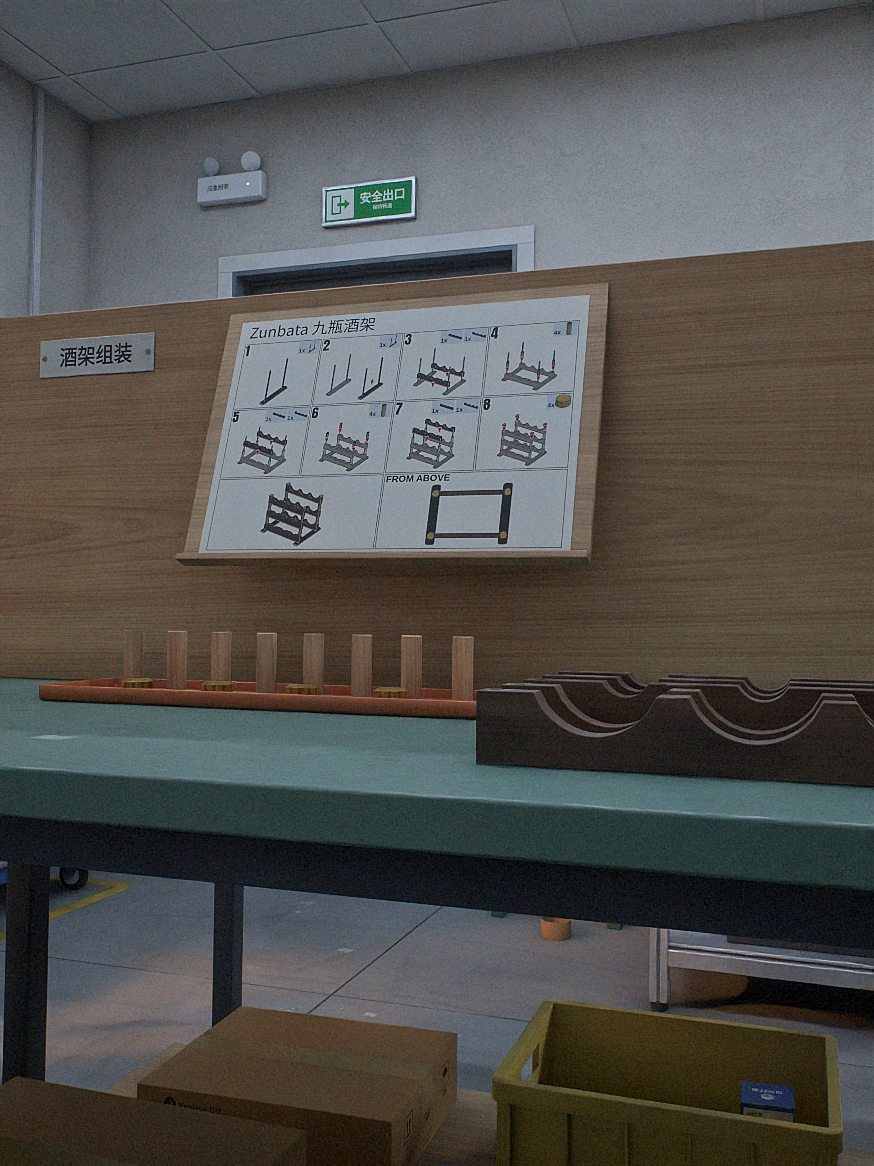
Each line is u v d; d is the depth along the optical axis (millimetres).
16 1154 1101
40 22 3580
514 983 2621
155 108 4189
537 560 1083
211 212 4140
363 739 788
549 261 3715
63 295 4167
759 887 551
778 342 1118
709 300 1142
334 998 2506
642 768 639
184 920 3115
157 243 4211
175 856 658
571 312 1176
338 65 3841
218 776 608
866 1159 1472
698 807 529
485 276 1220
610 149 3661
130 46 3727
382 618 1245
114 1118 1182
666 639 1144
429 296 1241
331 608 1266
